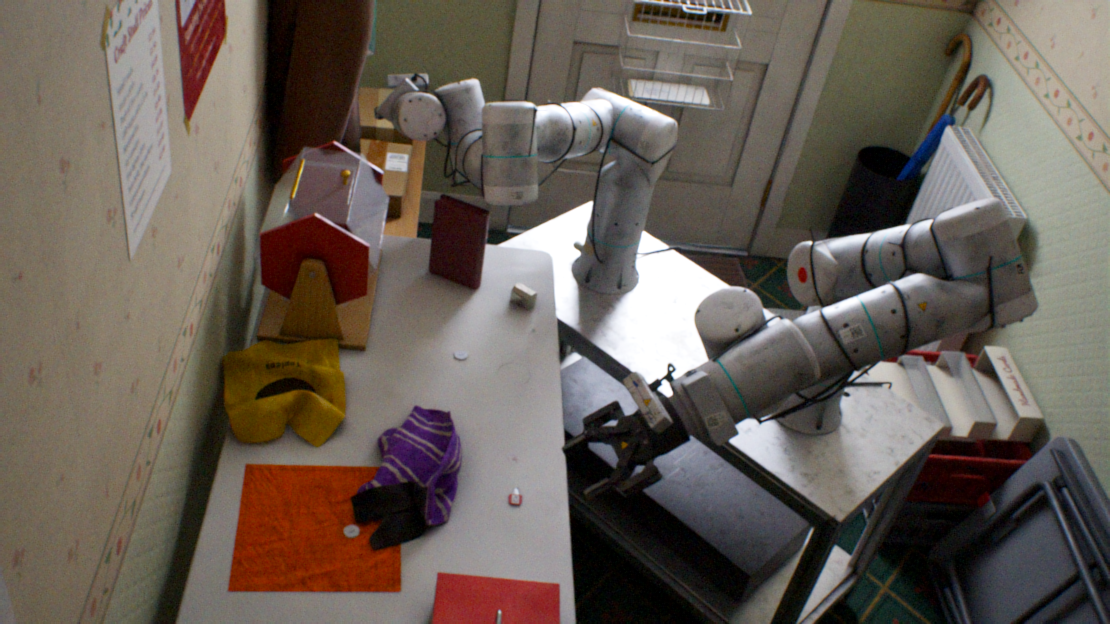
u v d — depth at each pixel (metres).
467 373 2.038
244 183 2.050
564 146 2.054
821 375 1.629
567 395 2.753
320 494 1.770
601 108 2.200
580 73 3.349
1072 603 2.361
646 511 2.562
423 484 1.786
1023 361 2.796
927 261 1.706
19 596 1.021
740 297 1.582
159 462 1.551
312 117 2.214
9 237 0.918
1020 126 2.911
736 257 3.768
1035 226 2.796
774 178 3.588
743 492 2.581
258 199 2.235
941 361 2.873
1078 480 2.450
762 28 3.262
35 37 0.937
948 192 3.070
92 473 1.224
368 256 1.940
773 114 3.451
